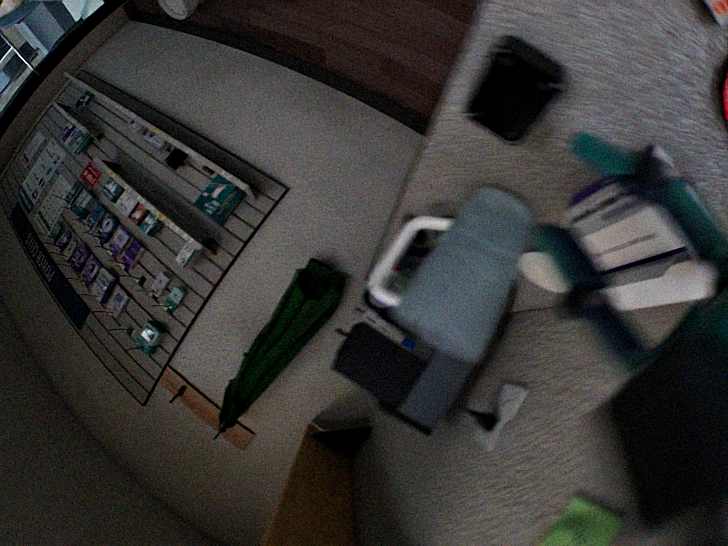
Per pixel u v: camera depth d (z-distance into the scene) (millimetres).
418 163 403
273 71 1546
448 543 331
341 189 1426
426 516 429
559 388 369
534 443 343
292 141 1460
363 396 1267
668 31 83
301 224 1384
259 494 1150
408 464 641
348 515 644
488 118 237
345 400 1259
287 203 1399
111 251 1254
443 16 895
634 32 102
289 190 1411
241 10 1332
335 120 1496
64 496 653
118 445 1126
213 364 1249
